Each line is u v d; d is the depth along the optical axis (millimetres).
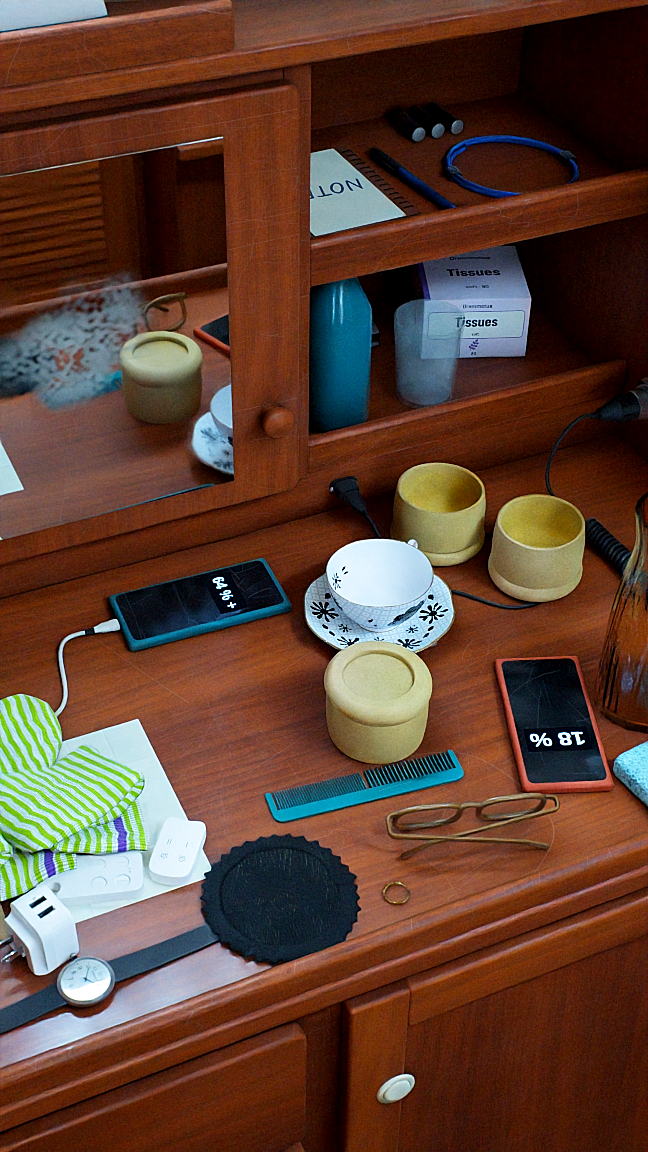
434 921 1121
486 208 1382
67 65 1126
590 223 1441
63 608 1408
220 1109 1135
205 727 1298
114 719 1303
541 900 1161
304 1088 1167
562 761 1260
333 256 1344
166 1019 1057
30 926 1094
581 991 1270
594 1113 1421
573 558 1398
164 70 1156
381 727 1238
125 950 1129
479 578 1446
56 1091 1045
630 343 1561
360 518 1512
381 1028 1165
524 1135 1388
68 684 1334
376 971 1120
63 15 1126
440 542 1435
